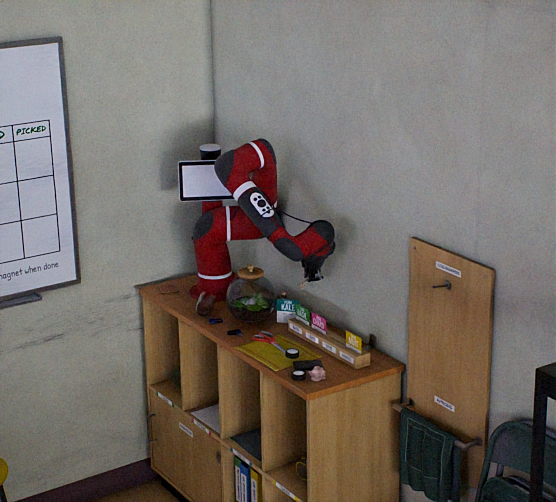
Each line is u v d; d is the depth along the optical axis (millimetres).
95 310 5061
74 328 5030
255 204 4362
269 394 4421
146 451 5397
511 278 3788
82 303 5018
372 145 4245
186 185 4827
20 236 4771
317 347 4479
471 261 3908
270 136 4784
